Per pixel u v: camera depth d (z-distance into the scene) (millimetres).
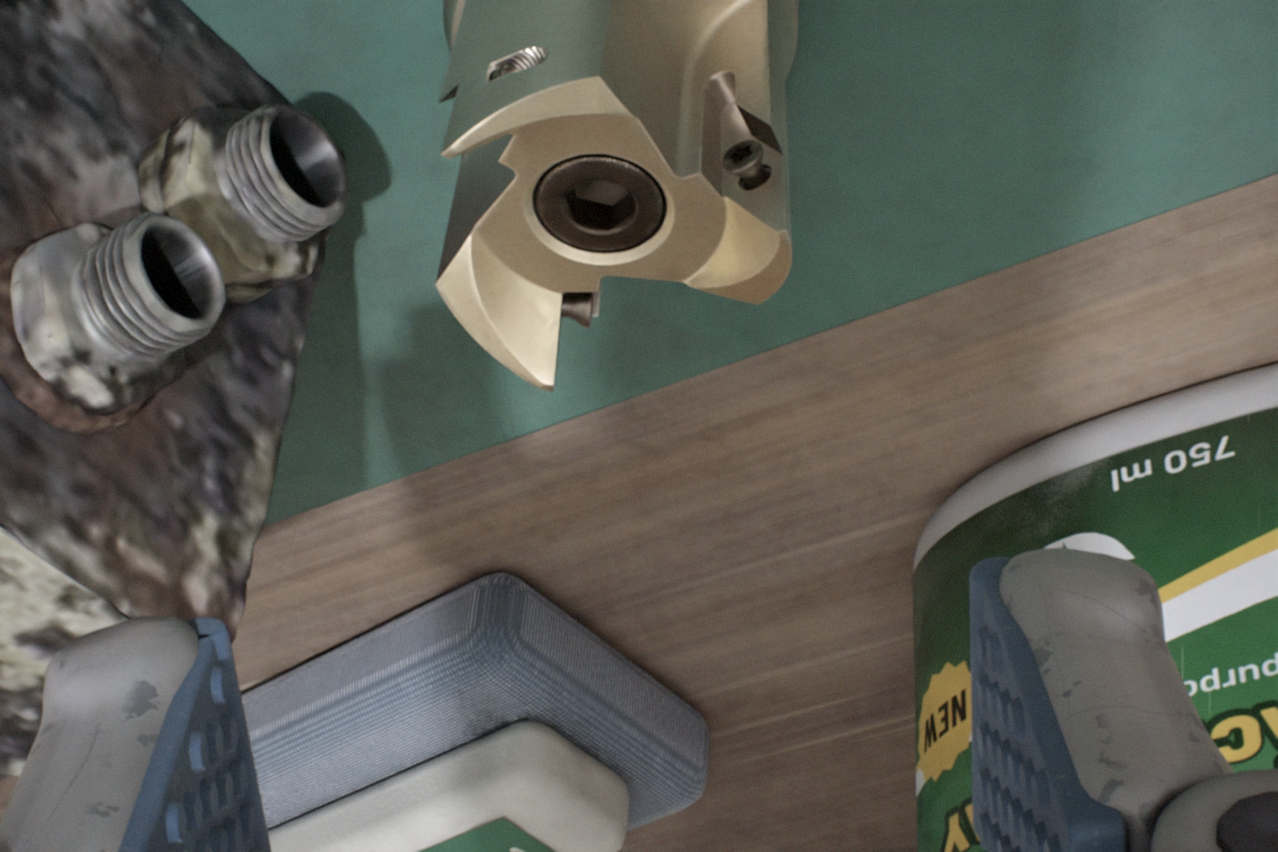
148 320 253
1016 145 325
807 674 432
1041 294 353
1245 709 316
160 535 270
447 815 407
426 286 355
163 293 265
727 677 435
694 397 376
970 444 380
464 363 368
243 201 288
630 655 432
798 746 451
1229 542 337
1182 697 148
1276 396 351
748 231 276
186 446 280
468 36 279
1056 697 148
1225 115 318
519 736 404
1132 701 147
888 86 319
